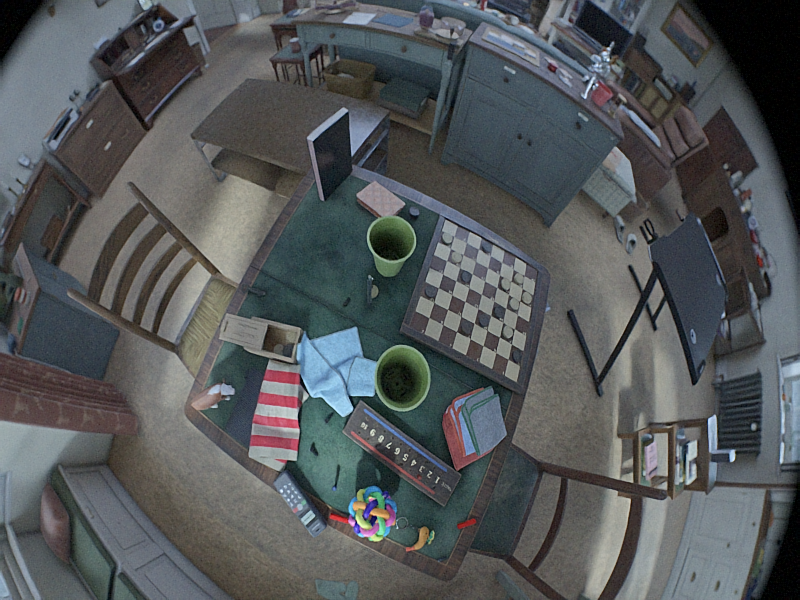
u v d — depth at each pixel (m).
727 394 1.076
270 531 1.218
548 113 0.931
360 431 0.614
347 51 1.504
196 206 1.606
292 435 0.607
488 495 0.585
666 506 1.138
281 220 0.729
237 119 1.211
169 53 1.519
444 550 0.562
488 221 1.550
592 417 1.307
